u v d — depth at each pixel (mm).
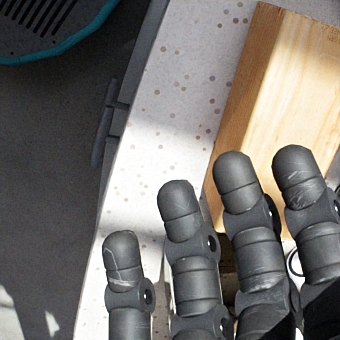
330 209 141
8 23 729
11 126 1143
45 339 1908
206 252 165
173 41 310
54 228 1460
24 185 1302
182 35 308
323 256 138
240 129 309
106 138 471
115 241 155
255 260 157
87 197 1402
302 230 146
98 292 497
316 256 139
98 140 468
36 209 1382
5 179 1265
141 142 370
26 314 1752
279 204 345
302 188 145
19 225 1410
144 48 646
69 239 1513
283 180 149
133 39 1059
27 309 1730
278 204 345
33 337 1879
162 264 487
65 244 1525
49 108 1140
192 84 341
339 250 137
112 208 415
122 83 1039
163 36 305
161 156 386
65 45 808
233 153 165
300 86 272
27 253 1510
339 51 257
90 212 1450
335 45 254
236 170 162
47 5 729
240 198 163
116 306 158
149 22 711
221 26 309
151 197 417
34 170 1273
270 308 146
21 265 1544
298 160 145
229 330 164
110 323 156
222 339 156
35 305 1723
